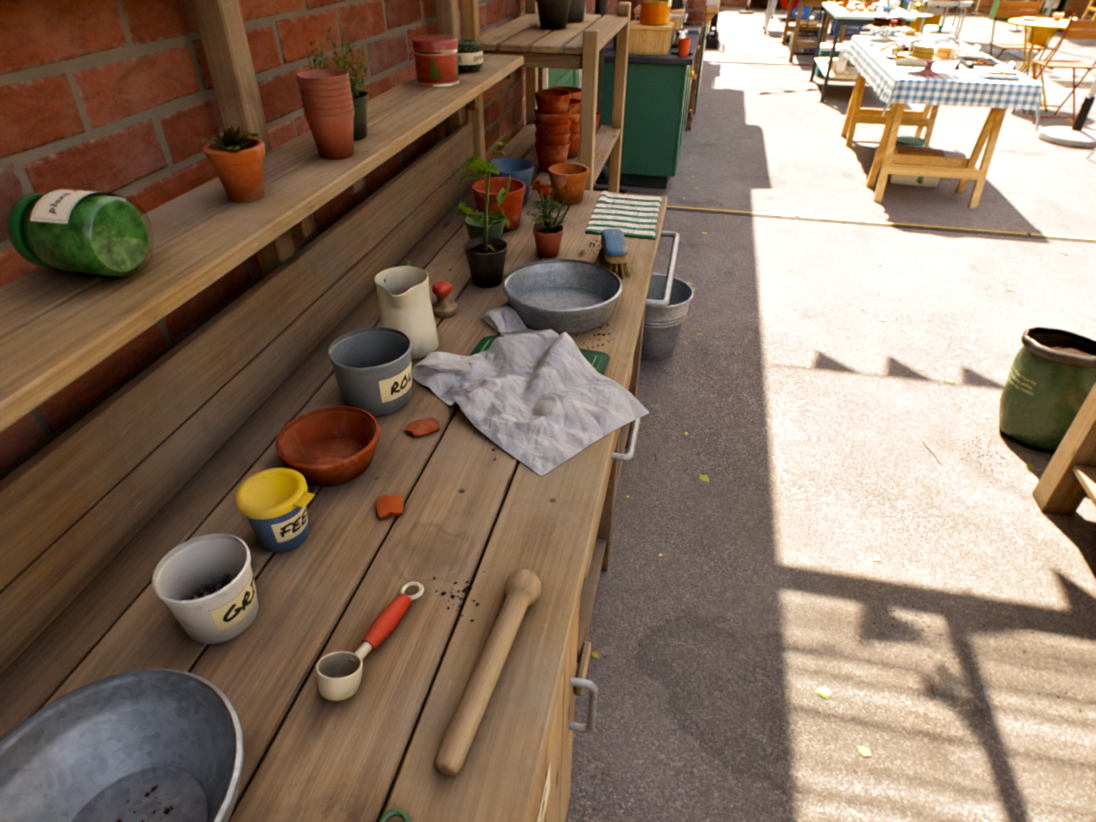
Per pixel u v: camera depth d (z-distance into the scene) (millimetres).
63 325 597
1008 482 2227
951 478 2242
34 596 721
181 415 905
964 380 2718
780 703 1598
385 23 1529
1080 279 3484
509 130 2623
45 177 775
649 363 2814
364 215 1338
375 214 1384
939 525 2068
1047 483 2101
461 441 1012
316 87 937
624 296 1401
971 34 10848
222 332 965
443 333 1274
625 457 1157
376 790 607
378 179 1590
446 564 820
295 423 972
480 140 2018
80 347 566
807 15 12357
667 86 4239
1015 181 4781
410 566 817
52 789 580
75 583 771
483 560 825
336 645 728
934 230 4022
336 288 1267
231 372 996
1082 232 4006
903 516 2099
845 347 2924
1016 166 5070
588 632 1754
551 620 755
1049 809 1409
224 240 754
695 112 6040
